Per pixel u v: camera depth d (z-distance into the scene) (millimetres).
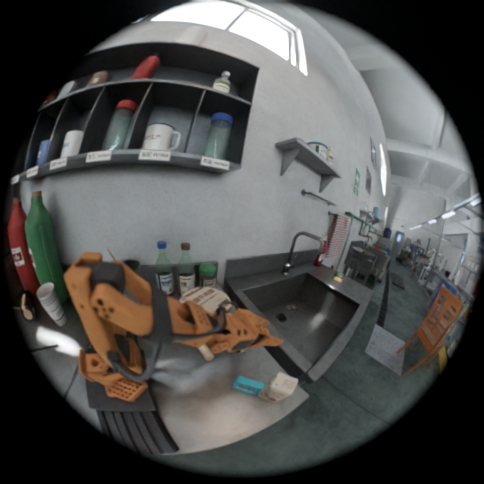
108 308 56
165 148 273
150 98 187
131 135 188
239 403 133
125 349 91
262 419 94
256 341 185
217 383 176
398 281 2200
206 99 263
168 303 120
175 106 281
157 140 244
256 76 250
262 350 280
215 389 160
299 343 471
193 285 432
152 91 171
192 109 314
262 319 251
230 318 187
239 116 353
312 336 506
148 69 113
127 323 65
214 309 294
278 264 755
